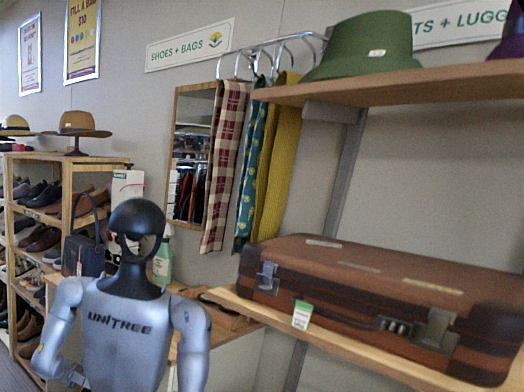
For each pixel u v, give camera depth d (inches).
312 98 30.22
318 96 29.09
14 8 98.19
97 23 68.69
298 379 45.29
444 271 27.03
